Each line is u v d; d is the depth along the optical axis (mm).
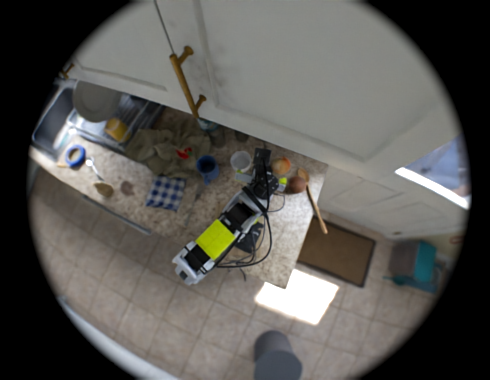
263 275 741
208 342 1430
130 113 946
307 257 1611
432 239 1286
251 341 1434
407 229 1334
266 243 775
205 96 331
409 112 204
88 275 1556
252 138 908
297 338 1439
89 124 932
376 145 281
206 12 192
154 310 1493
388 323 1450
